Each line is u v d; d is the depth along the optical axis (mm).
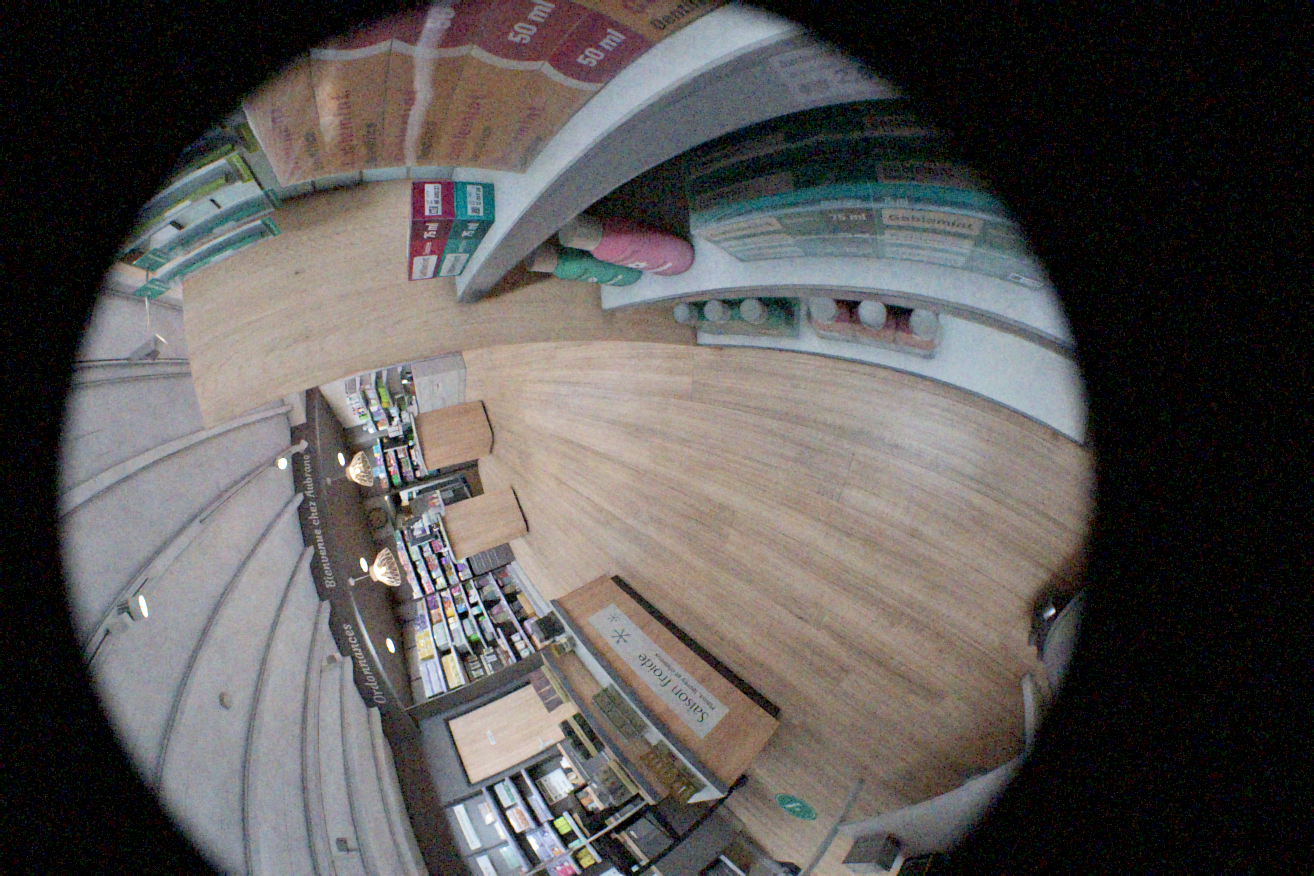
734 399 809
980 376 140
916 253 74
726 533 1004
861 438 495
